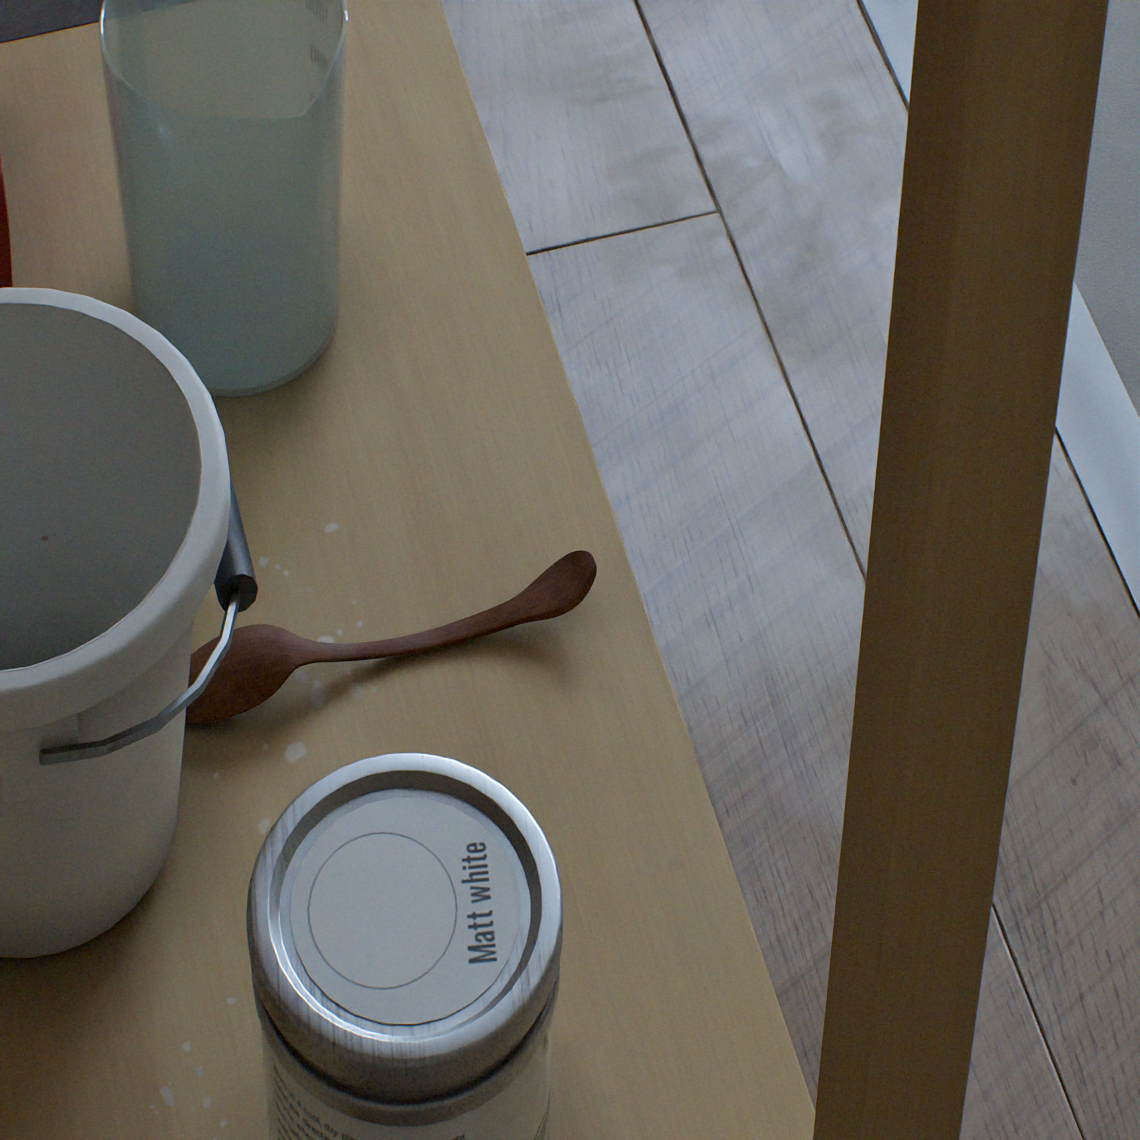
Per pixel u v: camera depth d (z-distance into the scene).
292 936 1.138
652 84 1.968
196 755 1.365
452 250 1.559
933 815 0.997
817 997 1.558
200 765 1.362
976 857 1.015
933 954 1.036
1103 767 1.649
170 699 1.258
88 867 1.268
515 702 1.387
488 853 1.163
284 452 1.474
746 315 1.845
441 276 1.547
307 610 1.416
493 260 1.555
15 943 1.286
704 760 1.646
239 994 1.291
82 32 1.653
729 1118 1.261
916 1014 1.050
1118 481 1.770
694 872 1.334
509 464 1.473
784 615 1.707
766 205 1.903
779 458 1.777
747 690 1.675
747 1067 1.276
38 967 1.296
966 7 0.833
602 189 1.908
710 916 1.320
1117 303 1.855
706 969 1.304
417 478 1.466
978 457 0.916
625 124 1.945
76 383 1.308
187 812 1.347
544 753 1.371
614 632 1.413
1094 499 1.762
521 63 1.977
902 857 1.004
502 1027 1.114
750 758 1.647
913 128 0.887
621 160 1.925
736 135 1.940
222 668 1.369
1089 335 1.836
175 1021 1.282
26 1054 1.270
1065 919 1.590
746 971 1.304
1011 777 1.644
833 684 1.679
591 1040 1.282
